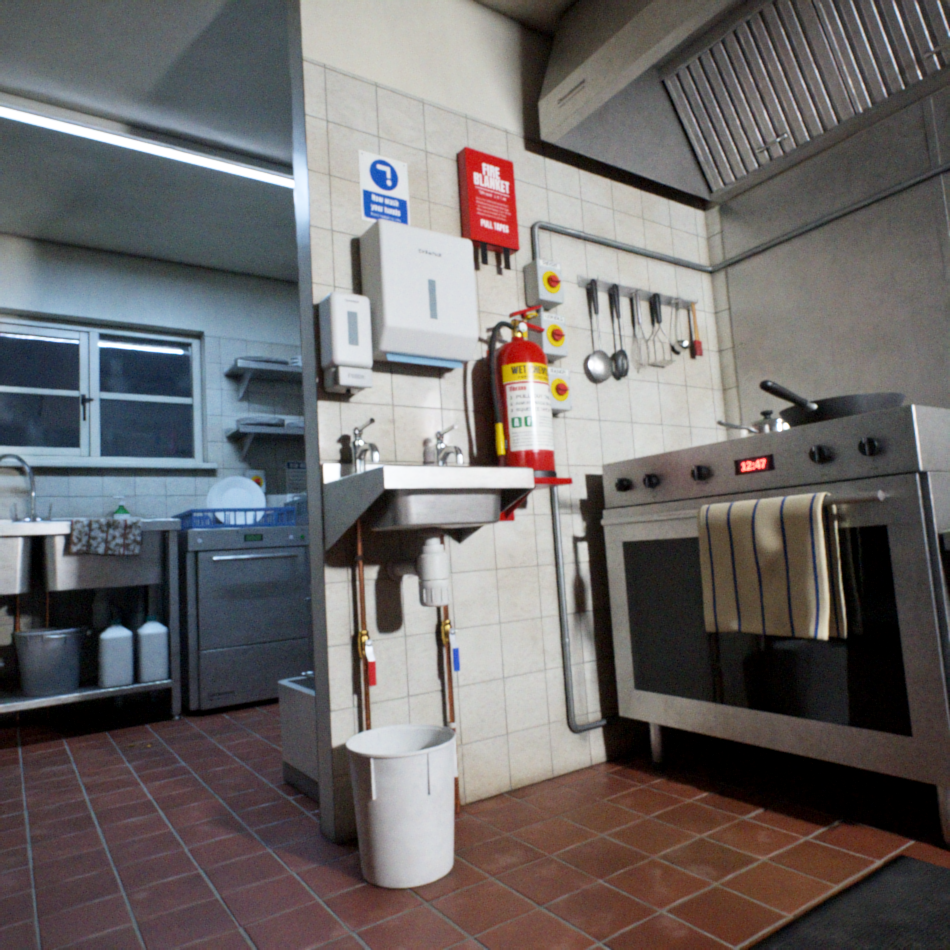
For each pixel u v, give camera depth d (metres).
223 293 4.073
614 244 2.409
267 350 4.182
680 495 1.912
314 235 1.798
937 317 2.065
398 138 1.980
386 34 1.999
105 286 3.723
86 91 2.502
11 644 3.310
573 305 2.291
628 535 2.051
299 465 4.207
